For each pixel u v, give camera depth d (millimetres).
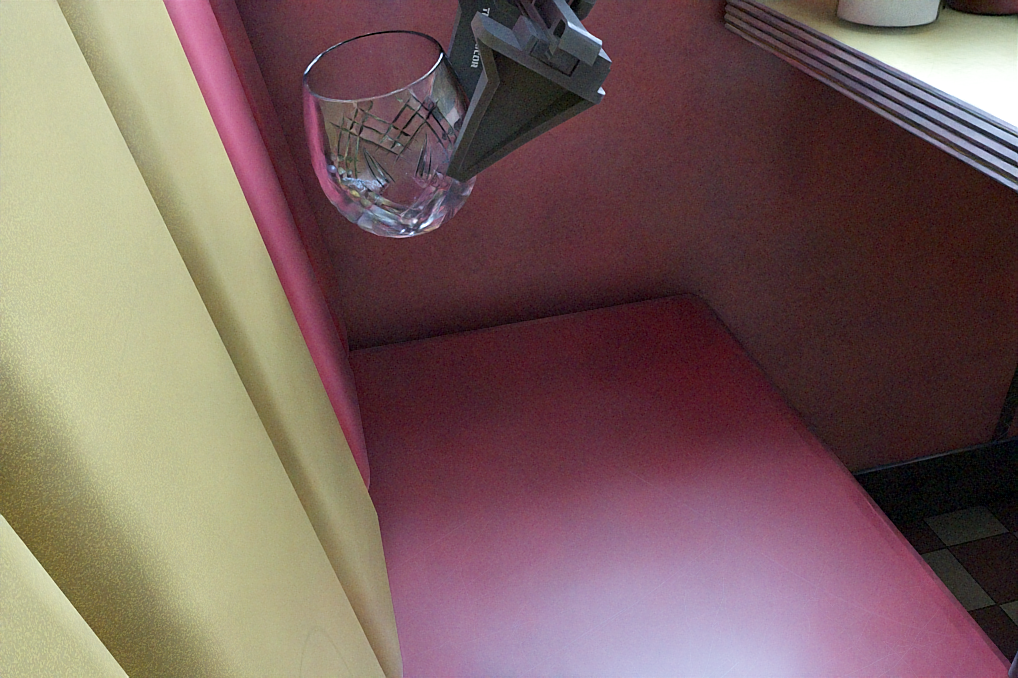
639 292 916
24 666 116
